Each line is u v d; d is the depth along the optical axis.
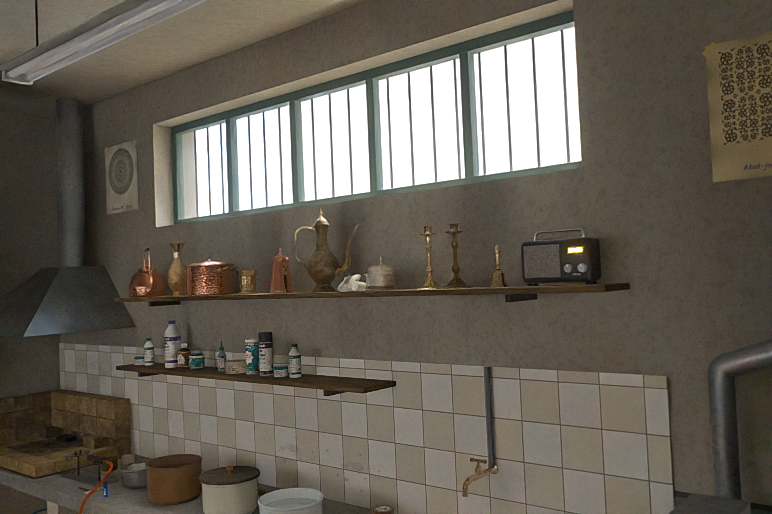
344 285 2.886
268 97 3.625
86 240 4.604
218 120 3.912
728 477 1.994
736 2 2.121
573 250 2.302
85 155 4.612
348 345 3.128
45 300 3.981
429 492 2.832
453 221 2.772
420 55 3.024
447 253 2.790
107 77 3.999
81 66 3.783
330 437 3.182
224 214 3.879
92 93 4.311
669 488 2.234
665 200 2.254
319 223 3.046
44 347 4.748
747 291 2.102
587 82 2.420
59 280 4.149
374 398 3.016
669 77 2.246
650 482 2.272
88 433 4.340
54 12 3.036
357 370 3.078
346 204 3.136
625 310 2.336
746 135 2.102
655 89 2.274
